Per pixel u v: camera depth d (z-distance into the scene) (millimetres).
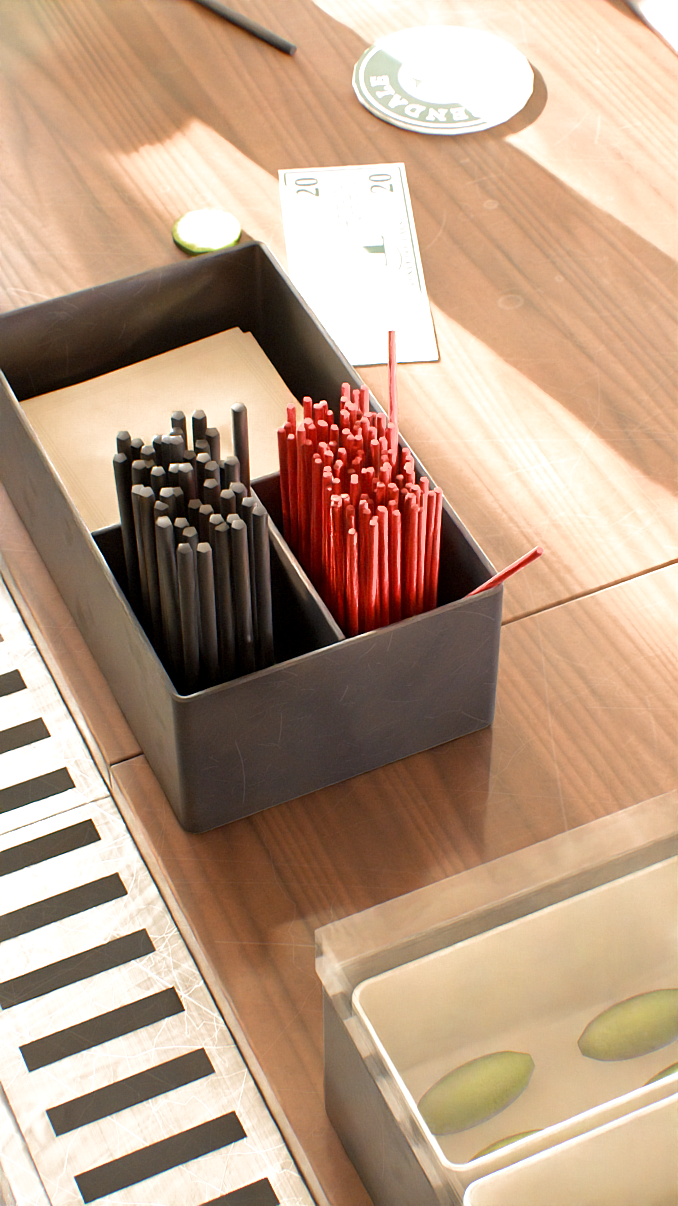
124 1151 839
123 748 942
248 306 1056
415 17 1303
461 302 1133
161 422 1007
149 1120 848
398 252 1159
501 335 1116
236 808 909
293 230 1171
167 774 905
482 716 940
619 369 1099
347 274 1147
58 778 957
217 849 907
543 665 972
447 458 1058
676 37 1277
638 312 1127
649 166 1207
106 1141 842
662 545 1019
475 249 1161
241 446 864
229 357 1036
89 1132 845
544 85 1257
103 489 979
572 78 1261
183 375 1028
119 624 898
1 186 1198
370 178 1200
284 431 889
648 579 1005
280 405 1014
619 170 1205
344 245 1163
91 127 1233
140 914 910
